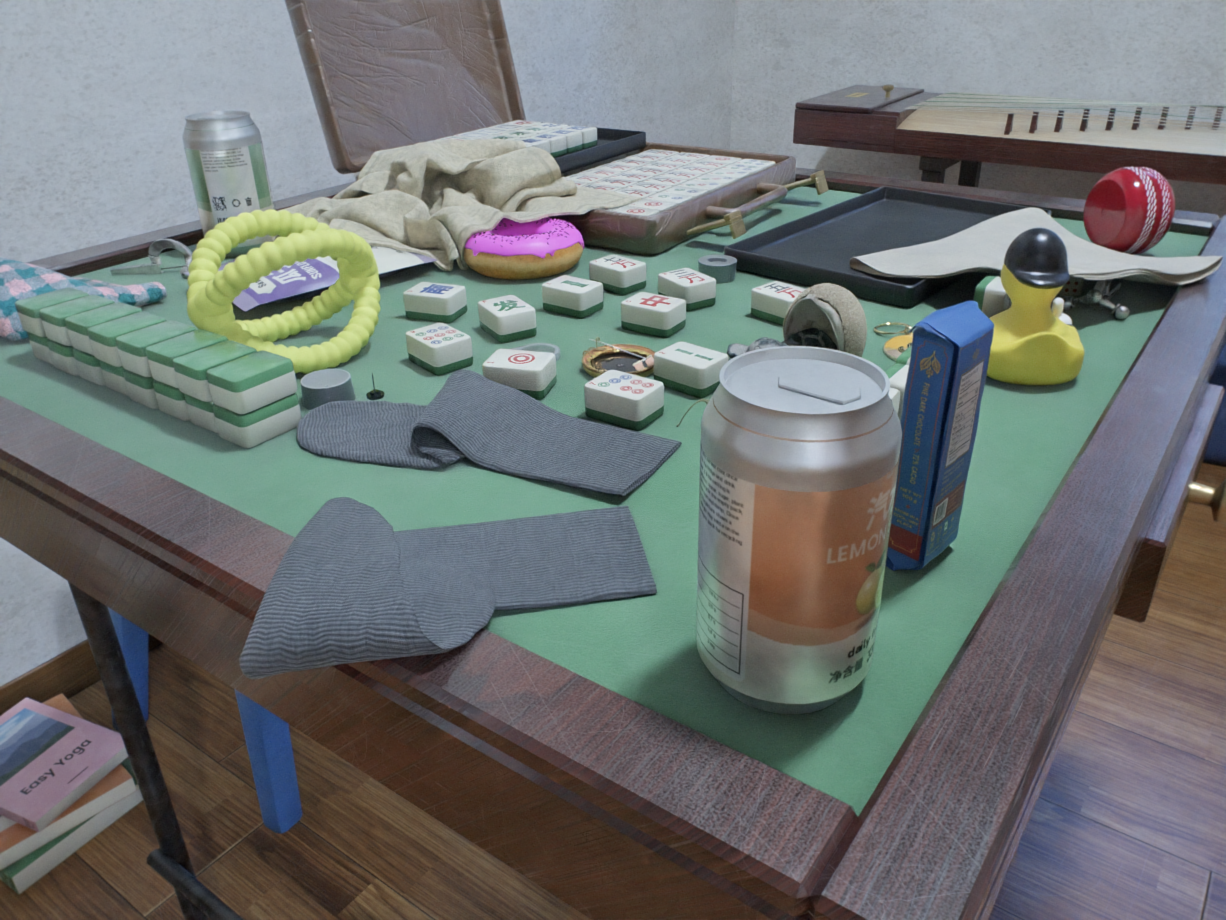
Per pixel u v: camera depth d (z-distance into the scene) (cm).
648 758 31.4
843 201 94.7
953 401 38.1
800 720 34.5
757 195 99.4
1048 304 59.3
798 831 28.7
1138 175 78.9
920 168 202.0
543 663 35.7
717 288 77.5
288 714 50.1
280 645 35.8
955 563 42.9
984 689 34.0
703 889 29.5
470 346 63.6
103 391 61.9
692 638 38.7
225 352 56.1
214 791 130.2
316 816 126.1
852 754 33.0
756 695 33.8
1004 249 78.0
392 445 53.6
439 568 41.5
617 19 213.5
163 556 44.1
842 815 29.2
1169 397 54.8
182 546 43.3
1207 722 137.4
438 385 61.6
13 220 124.1
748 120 261.7
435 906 113.8
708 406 32.2
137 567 46.5
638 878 31.4
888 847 28.2
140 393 59.2
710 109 254.6
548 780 32.6
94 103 128.5
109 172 132.4
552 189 90.7
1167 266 74.4
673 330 68.2
